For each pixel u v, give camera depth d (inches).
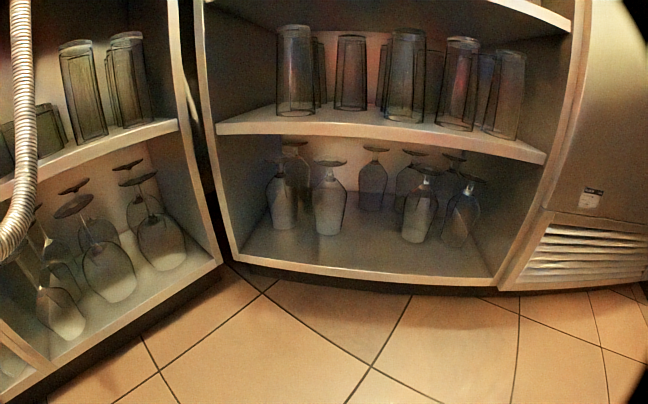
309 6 12.37
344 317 18.89
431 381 13.00
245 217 20.01
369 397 12.65
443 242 19.75
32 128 4.21
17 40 2.79
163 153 17.42
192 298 19.84
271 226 22.52
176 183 17.70
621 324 10.25
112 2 11.81
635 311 10.31
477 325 16.44
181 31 25.20
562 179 9.50
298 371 14.66
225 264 24.58
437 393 12.09
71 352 9.05
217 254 18.60
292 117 14.12
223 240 28.27
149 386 12.00
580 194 9.44
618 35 3.91
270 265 18.97
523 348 13.21
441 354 14.79
